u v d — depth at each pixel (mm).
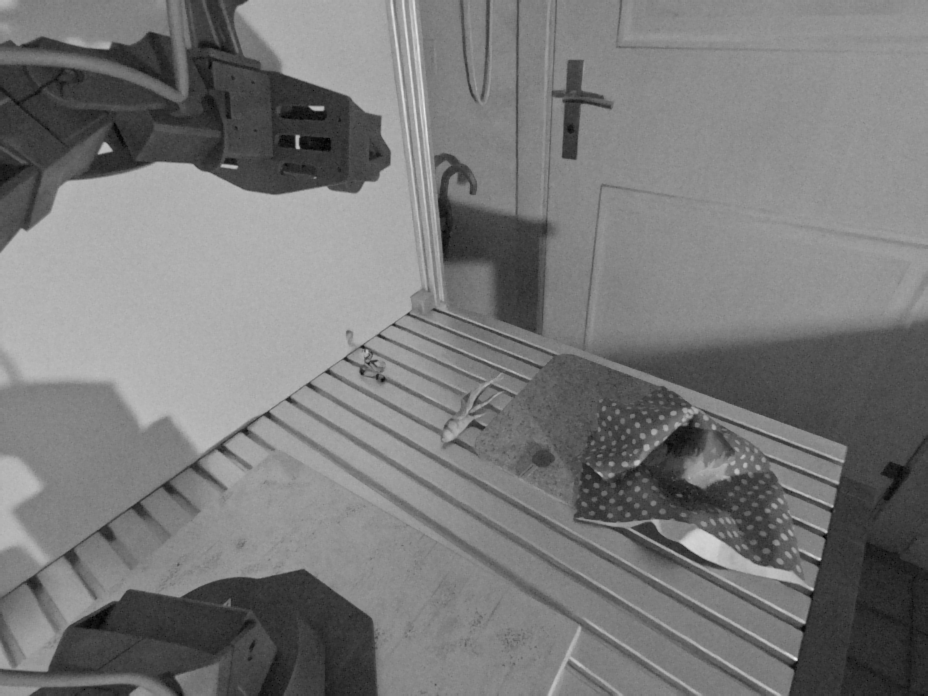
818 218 1061
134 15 422
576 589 464
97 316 477
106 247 463
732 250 1192
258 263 593
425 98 674
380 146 358
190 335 556
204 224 527
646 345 1474
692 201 1183
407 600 451
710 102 1063
